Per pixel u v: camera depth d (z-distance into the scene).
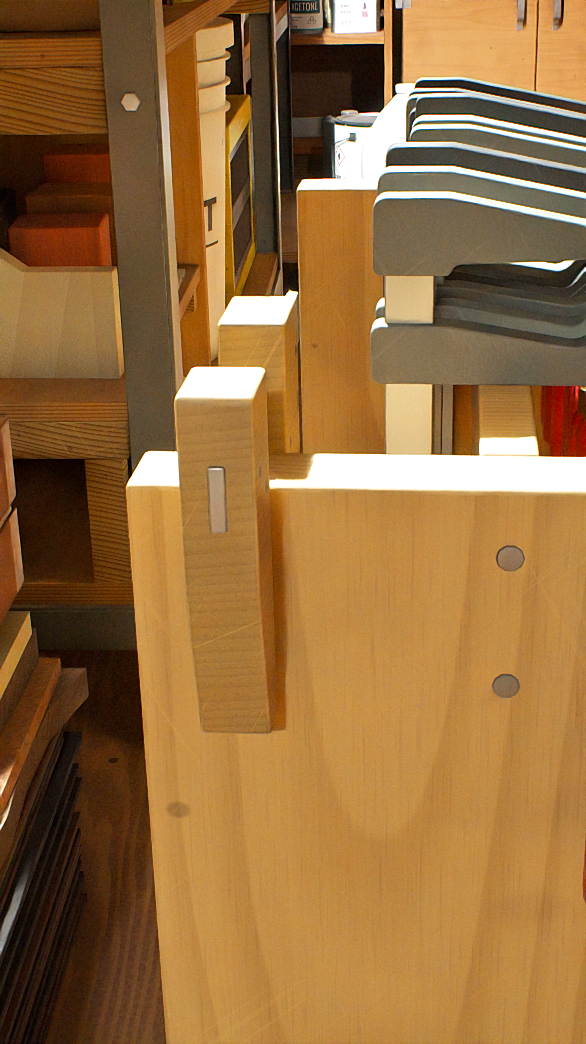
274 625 0.472
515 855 0.496
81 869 1.082
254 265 2.189
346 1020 0.530
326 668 0.476
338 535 0.457
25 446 1.137
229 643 0.440
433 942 0.513
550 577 0.456
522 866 0.497
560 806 0.487
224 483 0.415
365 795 0.493
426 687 0.475
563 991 0.515
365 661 0.473
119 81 1.024
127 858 1.093
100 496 1.150
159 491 0.458
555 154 0.672
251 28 2.145
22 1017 0.839
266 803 0.498
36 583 1.182
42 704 0.912
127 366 1.103
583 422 0.639
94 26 1.069
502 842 0.494
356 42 3.539
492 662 0.469
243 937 0.520
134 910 1.037
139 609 0.474
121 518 1.156
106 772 1.202
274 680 0.466
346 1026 0.531
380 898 0.508
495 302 0.589
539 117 0.745
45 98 1.036
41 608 1.184
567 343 0.537
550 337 0.541
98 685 1.336
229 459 0.413
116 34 1.012
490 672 0.470
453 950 0.513
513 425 0.501
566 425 0.781
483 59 3.509
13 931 0.822
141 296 1.082
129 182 1.051
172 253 1.087
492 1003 0.520
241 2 2.102
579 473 0.458
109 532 1.161
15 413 1.127
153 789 0.500
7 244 1.427
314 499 0.454
